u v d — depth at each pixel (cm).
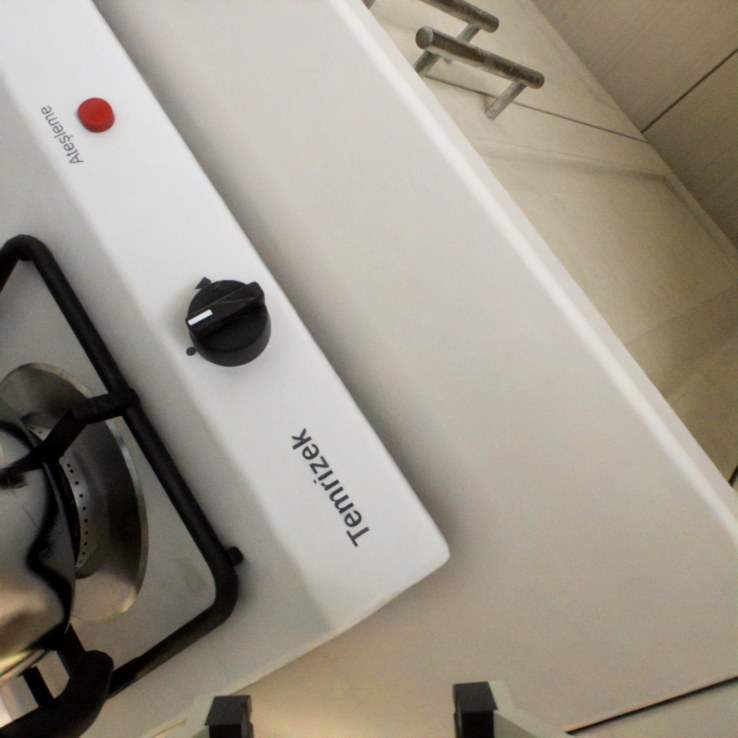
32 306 39.3
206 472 33.6
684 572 29.3
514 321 31.5
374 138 33.7
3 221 39.4
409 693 38.9
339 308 36.8
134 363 35.2
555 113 70.0
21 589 31.1
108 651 41.5
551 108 70.0
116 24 42.2
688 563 29.1
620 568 30.8
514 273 31.0
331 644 41.6
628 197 70.1
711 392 50.2
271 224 38.3
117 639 40.7
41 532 32.0
